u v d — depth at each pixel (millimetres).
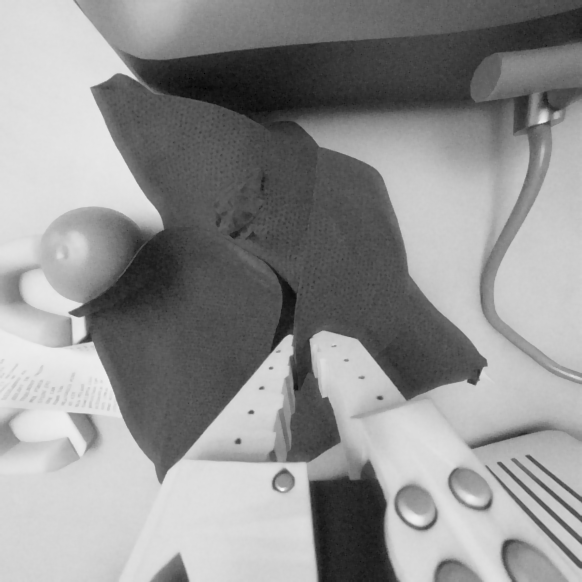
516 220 133
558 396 209
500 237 145
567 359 202
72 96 134
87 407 168
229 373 163
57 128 137
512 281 182
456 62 103
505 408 206
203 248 144
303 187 110
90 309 115
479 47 95
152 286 155
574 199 173
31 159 139
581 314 194
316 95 121
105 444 182
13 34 128
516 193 168
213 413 151
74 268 106
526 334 193
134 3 72
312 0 75
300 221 105
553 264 182
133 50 78
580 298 190
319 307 98
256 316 165
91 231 107
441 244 171
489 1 82
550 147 112
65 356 164
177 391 158
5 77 131
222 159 96
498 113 156
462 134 157
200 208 112
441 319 127
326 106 148
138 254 122
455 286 178
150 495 194
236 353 168
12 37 128
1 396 142
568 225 177
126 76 96
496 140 159
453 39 89
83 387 167
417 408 55
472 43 93
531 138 116
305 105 130
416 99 134
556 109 107
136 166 109
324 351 96
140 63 83
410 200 163
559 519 142
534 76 85
